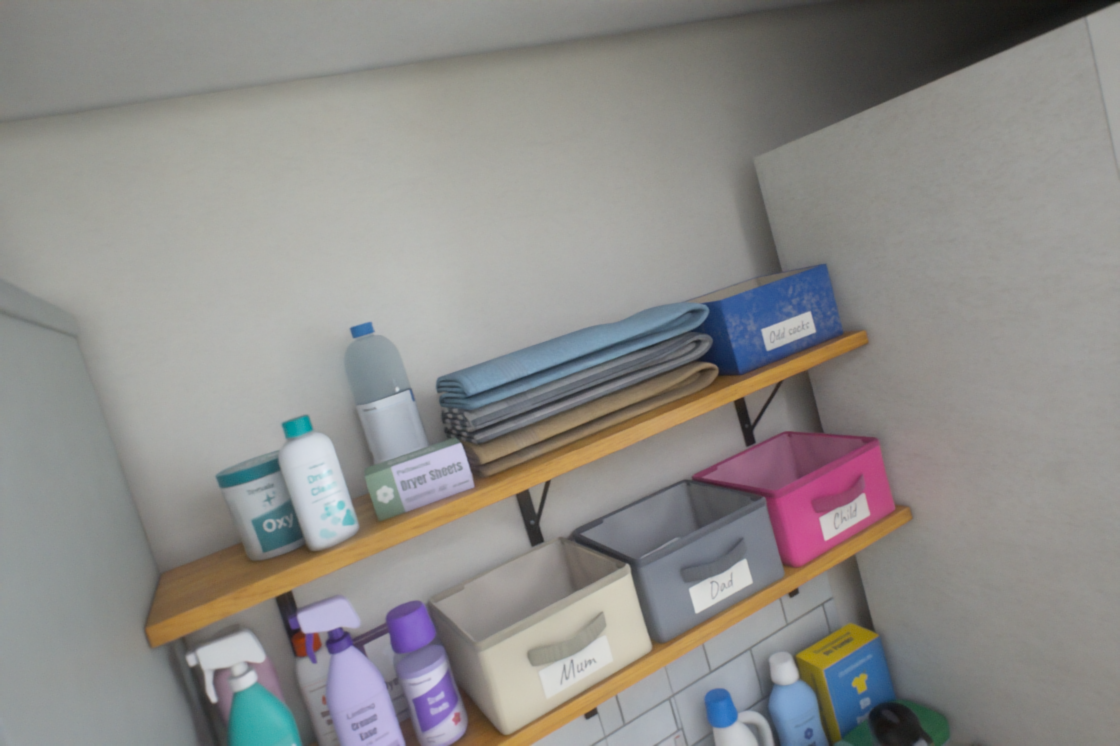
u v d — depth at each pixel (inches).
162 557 40.76
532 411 42.20
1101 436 38.30
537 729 38.67
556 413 41.81
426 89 48.04
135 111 41.00
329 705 36.46
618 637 41.29
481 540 48.50
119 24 32.12
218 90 42.55
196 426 41.70
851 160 46.83
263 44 38.32
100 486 32.55
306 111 44.84
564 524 51.06
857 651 55.92
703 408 43.83
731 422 57.37
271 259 43.69
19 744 15.35
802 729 54.36
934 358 45.76
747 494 47.42
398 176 47.06
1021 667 46.82
